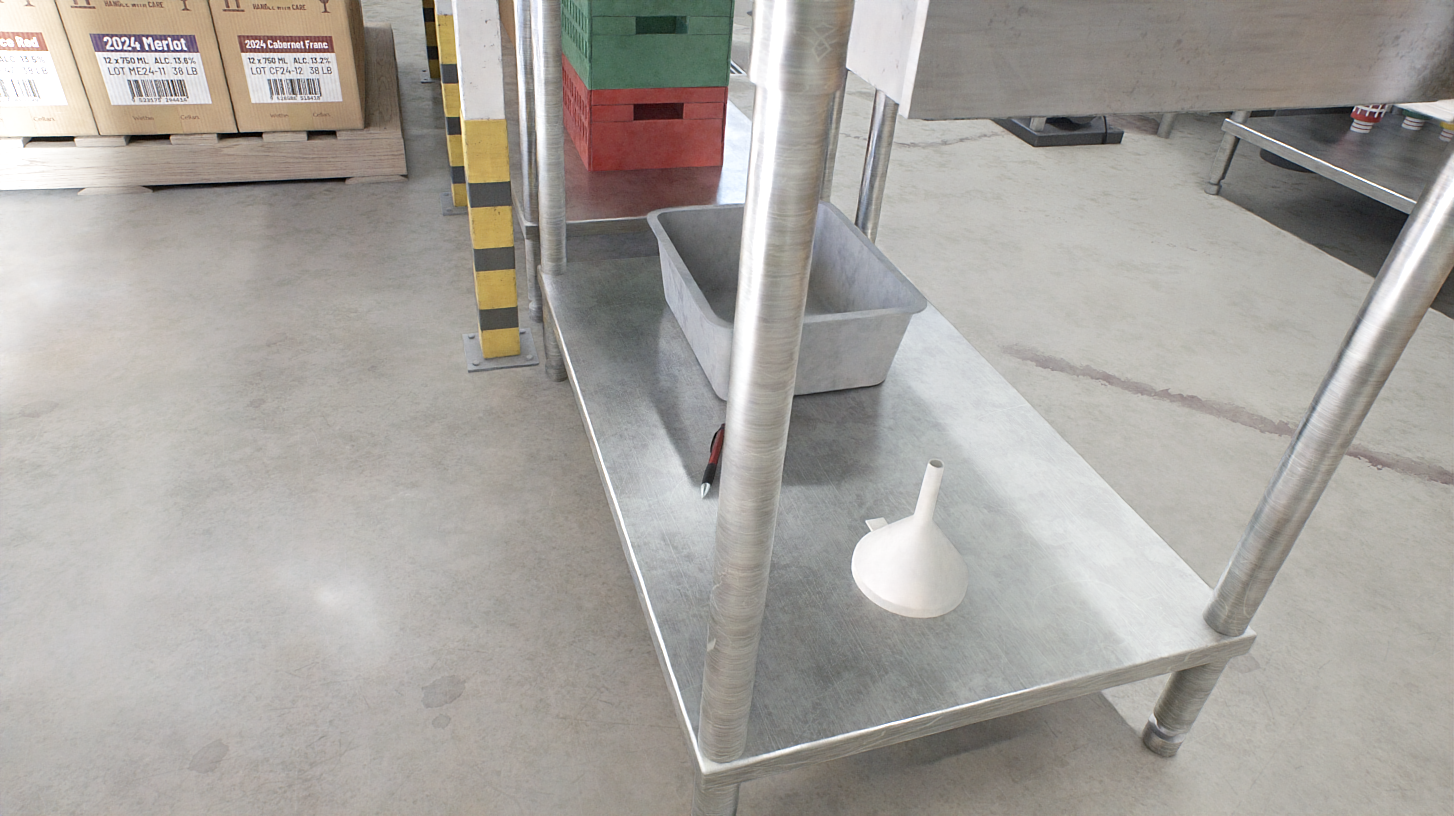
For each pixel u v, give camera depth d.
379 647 1.083
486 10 1.293
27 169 1.958
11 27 1.832
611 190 1.749
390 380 1.531
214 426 1.397
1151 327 1.887
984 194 2.429
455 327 1.683
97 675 1.025
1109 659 0.891
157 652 1.055
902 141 2.732
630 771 0.976
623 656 1.100
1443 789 1.038
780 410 0.574
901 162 2.582
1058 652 0.894
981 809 0.970
